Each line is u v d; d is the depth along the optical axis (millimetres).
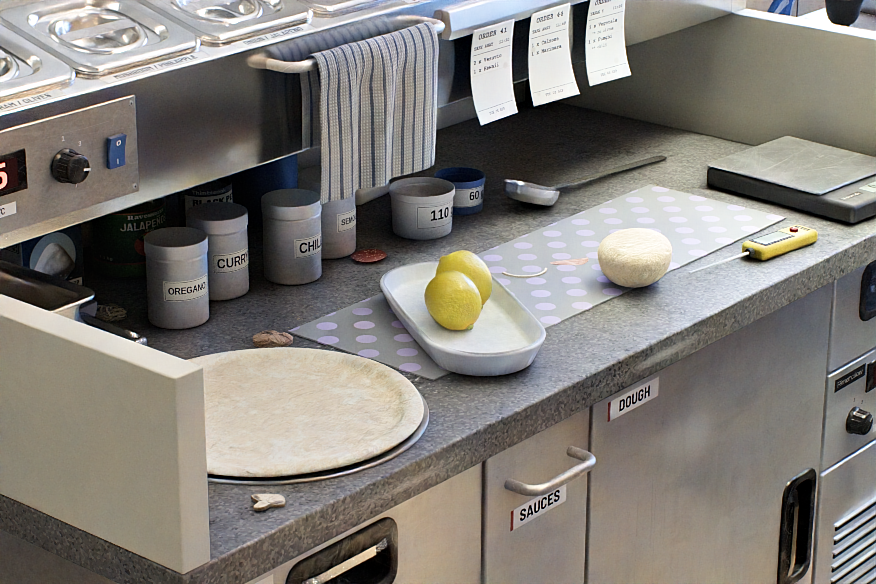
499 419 2263
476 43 2666
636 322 2518
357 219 2859
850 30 3039
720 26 3156
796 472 2857
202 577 1960
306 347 2443
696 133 3234
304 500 2082
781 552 2870
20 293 2389
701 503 2681
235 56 2370
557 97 2796
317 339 2459
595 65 2870
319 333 2476
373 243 2771
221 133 2381
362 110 2486
